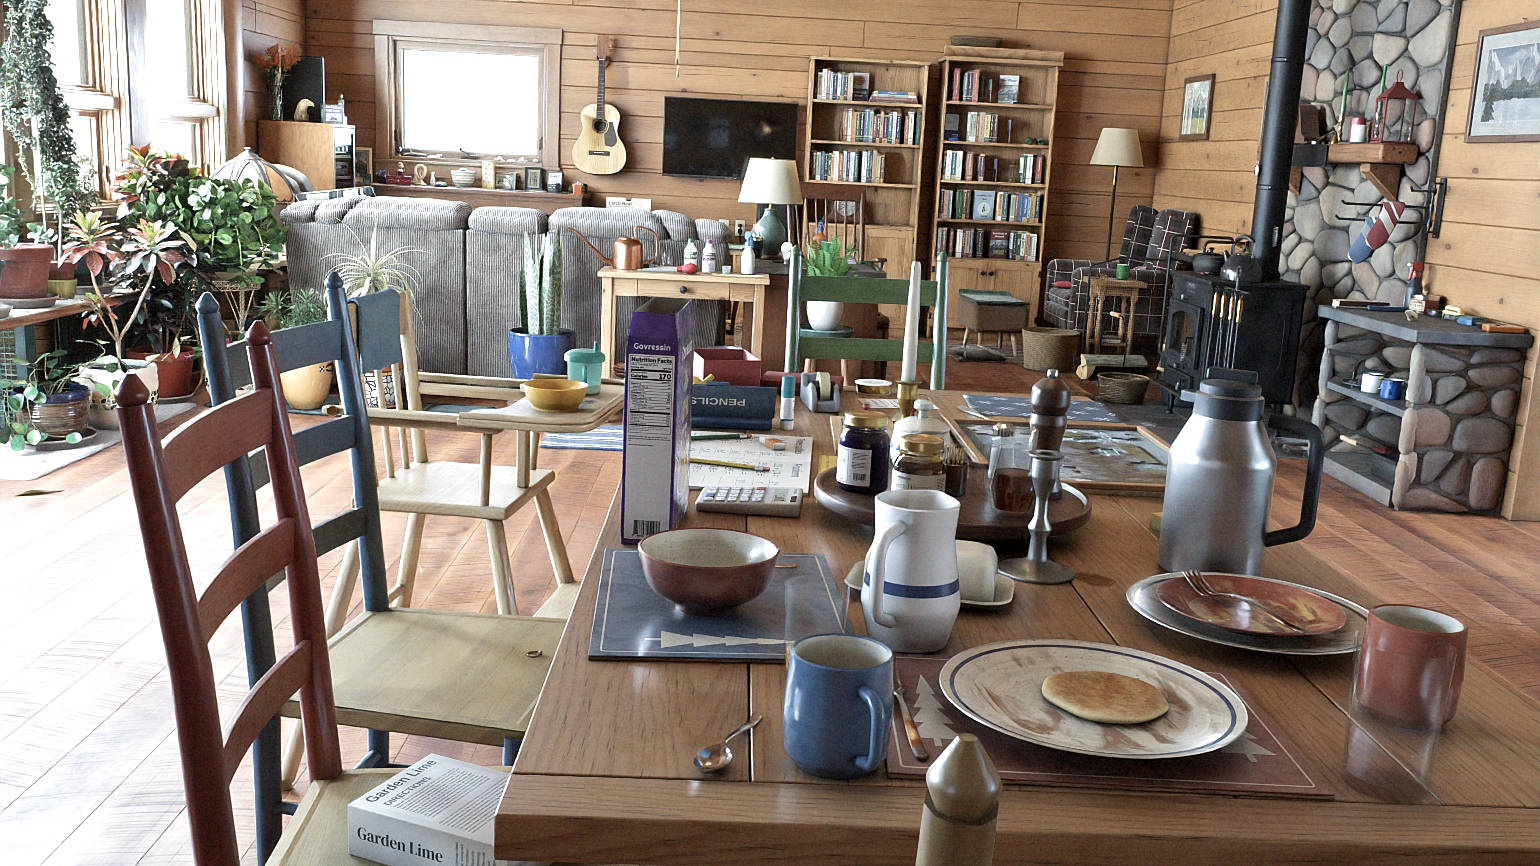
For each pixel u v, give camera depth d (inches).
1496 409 206.30
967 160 379.76
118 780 102.78
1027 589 62.59
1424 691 47.80
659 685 49.12
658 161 387.71
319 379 240.47
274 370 61.90
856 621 57.04
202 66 314.73
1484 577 175.63
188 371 242.11
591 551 167.22
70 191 234.70
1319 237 273.90
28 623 133.87
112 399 215.04
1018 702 47.80
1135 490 81.73
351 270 254.19
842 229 380.29
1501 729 48.99
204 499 181.85
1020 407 110.18
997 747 44.79
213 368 71.43
